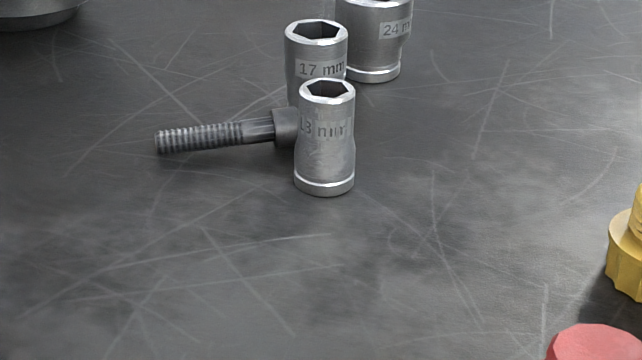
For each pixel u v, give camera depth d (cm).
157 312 28.6
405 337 27.9
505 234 32.6
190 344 27.4
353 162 34.3
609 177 36.1
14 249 31.1
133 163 35.9
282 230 32.4
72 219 32.7
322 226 32.7
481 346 27.7
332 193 34.2
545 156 37.3
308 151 33.6
